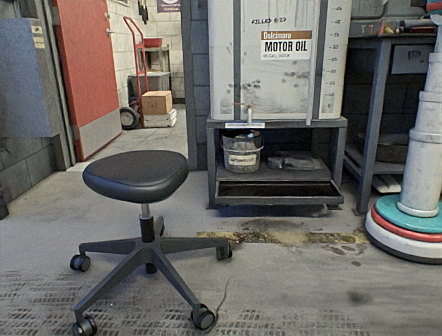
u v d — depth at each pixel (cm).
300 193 167.1
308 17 154.1
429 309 112.1
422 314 110.1
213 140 172.8
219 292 121.7
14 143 200.2
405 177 143.6
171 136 336.8
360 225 165.3
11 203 194.8
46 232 163.5
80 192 208.6
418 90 219.2
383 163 186.5
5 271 135.0
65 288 124.9
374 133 161.3
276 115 169.4
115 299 119.1
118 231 163.5
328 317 109.6
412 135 136.7
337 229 162.1
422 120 133.0
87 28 269.1
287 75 162.8
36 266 137.9
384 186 190.4
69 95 245.5
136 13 448.9
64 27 234.2
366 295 119.0
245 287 124.0
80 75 257.4
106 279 109.3
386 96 221.2
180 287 107.5
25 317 111.6
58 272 134.0
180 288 107.6
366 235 154.1
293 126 168.9
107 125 308.9
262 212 180.0
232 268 134.8
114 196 100.0
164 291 122.7
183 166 111.4
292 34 156.6
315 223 167.9
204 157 239.7
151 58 508.1
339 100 166.7
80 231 164.0
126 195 98.0
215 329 105.7
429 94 128.5
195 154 237.7
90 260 141.3
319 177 183.7
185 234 160.0
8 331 106.1
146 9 463.2
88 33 270.9
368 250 145.1
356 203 188.3
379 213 148.2
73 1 246.8
